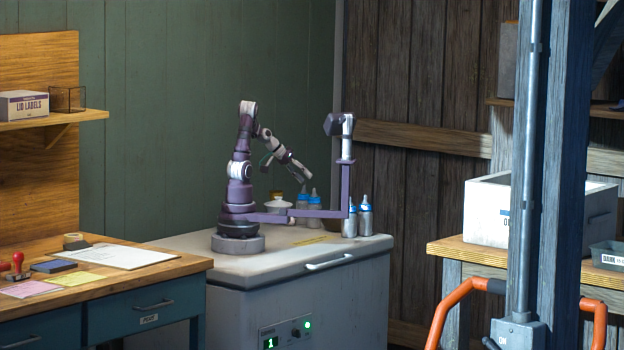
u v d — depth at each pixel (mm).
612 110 4867
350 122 4738
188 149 5217
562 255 2492
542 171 2472
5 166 4547
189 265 4398
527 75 2436
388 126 5712
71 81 4713
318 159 5805
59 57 4662
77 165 4776
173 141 5153
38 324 3969
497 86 5389
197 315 4480
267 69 5499
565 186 2472
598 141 5238
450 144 5555
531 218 2472
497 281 3017
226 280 4608
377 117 5786
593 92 5228
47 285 4103
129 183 5008
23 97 4395
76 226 4804
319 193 5836
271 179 5594
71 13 4718
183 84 5158
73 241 4635
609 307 4646
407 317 5812
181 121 5172
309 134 5739
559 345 2521
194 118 5222
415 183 5716
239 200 4807
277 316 4705
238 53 5362
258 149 5514
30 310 3936
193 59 5182
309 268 4764
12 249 4535
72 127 4739
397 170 5759
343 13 5818
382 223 5831
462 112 5555
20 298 3981
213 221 5366
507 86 5090
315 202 5210
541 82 2454
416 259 5754
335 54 5810
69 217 4776
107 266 4340
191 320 4497
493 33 5438
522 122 2483
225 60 5312
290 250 4883
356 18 5792
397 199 5775
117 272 4282
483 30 5461
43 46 4607
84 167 4842
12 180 4575
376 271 5101
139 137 5021
